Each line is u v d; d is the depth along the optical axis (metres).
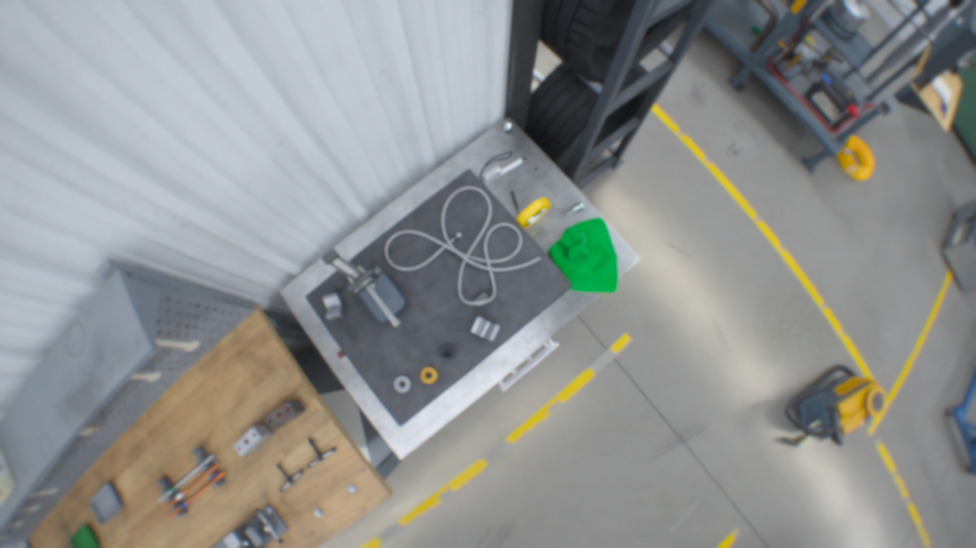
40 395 0.560
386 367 1.107
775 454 1.899
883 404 1.572
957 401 1.909
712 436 1.930
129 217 0.618
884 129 2.368
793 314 2.066
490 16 0.899
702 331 2.049
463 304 1.145
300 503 1.045
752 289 2.097
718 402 1.968
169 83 0.501
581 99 1.509
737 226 2.175
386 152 1.113
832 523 1.787
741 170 2.252
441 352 1.098
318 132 0.855
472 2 0.829
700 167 2.251
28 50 0.283
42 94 0.339
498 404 1.974
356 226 1.342
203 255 0.869
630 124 1.769
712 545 1.798
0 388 0.553
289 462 1.071
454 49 0.934
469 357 1.115
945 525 1.692
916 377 1.965
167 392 1.104
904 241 2.171
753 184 2.234
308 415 1.102
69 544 0.948
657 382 1.995
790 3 1.837
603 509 1.858
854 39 1.947
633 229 2.166
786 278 2.111
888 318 2.055
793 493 1.844
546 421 1.956
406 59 0.825
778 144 2.299
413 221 1.196
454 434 1.942
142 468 1.045
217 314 1.004
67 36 0.318
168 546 0.989
